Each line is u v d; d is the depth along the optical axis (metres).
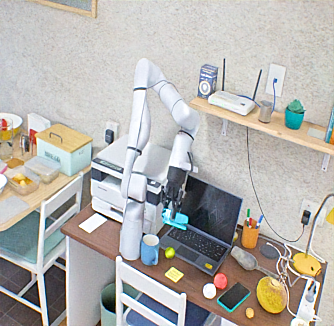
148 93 2.198
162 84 1.751
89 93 2.385
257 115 1.825
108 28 2.196
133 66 2.193
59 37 2.368
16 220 1.940
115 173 1.939
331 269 2.001
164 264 1.822
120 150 2.077
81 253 2.123
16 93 2.670
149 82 1.775
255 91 1.863
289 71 1.821
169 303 1.636
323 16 1.689
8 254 2.191
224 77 1.926
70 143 2.302
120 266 1.716
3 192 2.093
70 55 2.369
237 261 1.900
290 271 1.886
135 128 1.722
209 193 1.983
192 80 2.056
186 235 1.992
